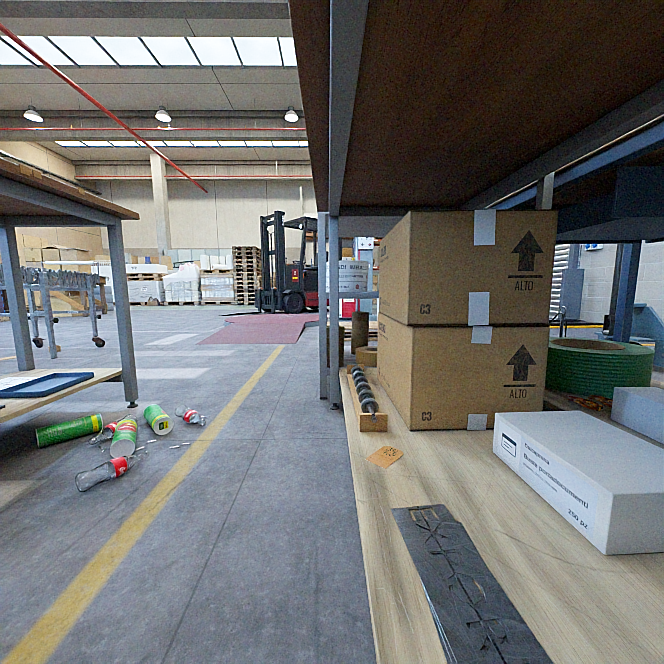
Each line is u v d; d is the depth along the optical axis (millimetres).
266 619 492
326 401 1445
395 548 414
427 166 833
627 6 362
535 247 690
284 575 567
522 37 406
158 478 863
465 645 299
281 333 3457
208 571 576
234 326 3890
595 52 433
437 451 660
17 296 1311
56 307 6202
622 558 397
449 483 551
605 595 349
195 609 508
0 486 832
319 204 1199
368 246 4582
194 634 471
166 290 10524
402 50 427
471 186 1000
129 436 988
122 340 1338
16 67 7711
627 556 399
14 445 1053
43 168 11541
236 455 980
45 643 461
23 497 787
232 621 489
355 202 1175
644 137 648
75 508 746
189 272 10451
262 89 8583
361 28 344
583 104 556
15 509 744
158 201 12742
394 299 860
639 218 829
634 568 382
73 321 5333
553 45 420
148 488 819
